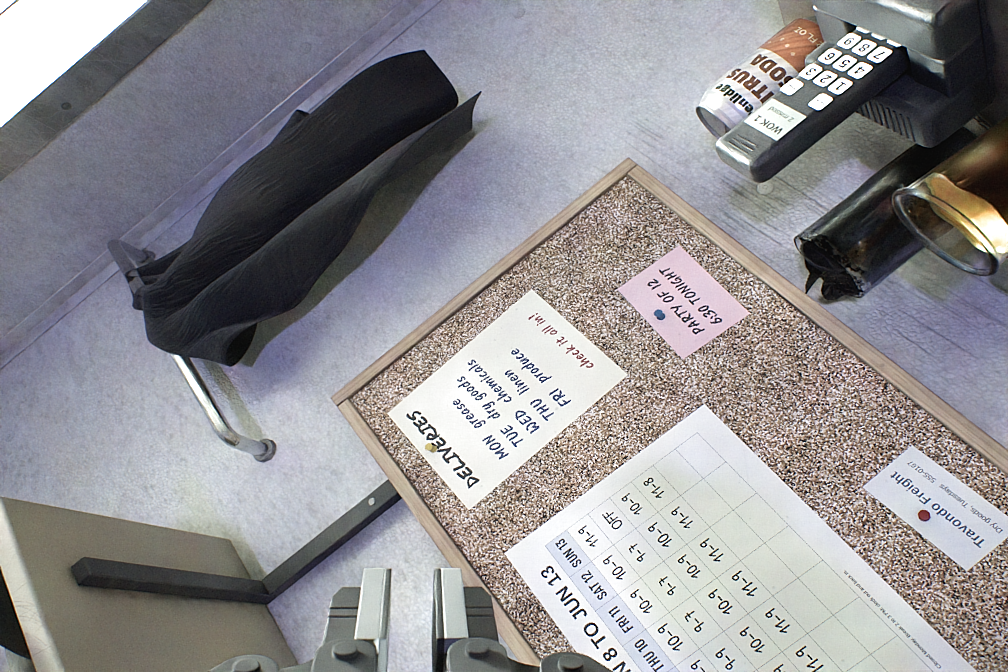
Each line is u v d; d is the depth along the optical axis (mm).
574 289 839
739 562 683
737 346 753
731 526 696
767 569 673
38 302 1123
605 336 806
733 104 728
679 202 827
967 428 655
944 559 631
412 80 921
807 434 702
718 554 691
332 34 1070
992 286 703
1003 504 630
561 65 973
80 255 1106
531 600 736
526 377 821
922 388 678
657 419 756
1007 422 660
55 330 1130
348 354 929
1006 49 575
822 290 693
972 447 651
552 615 723
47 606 622
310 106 1105
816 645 640
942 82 588
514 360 833
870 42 612
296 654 814
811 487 685
